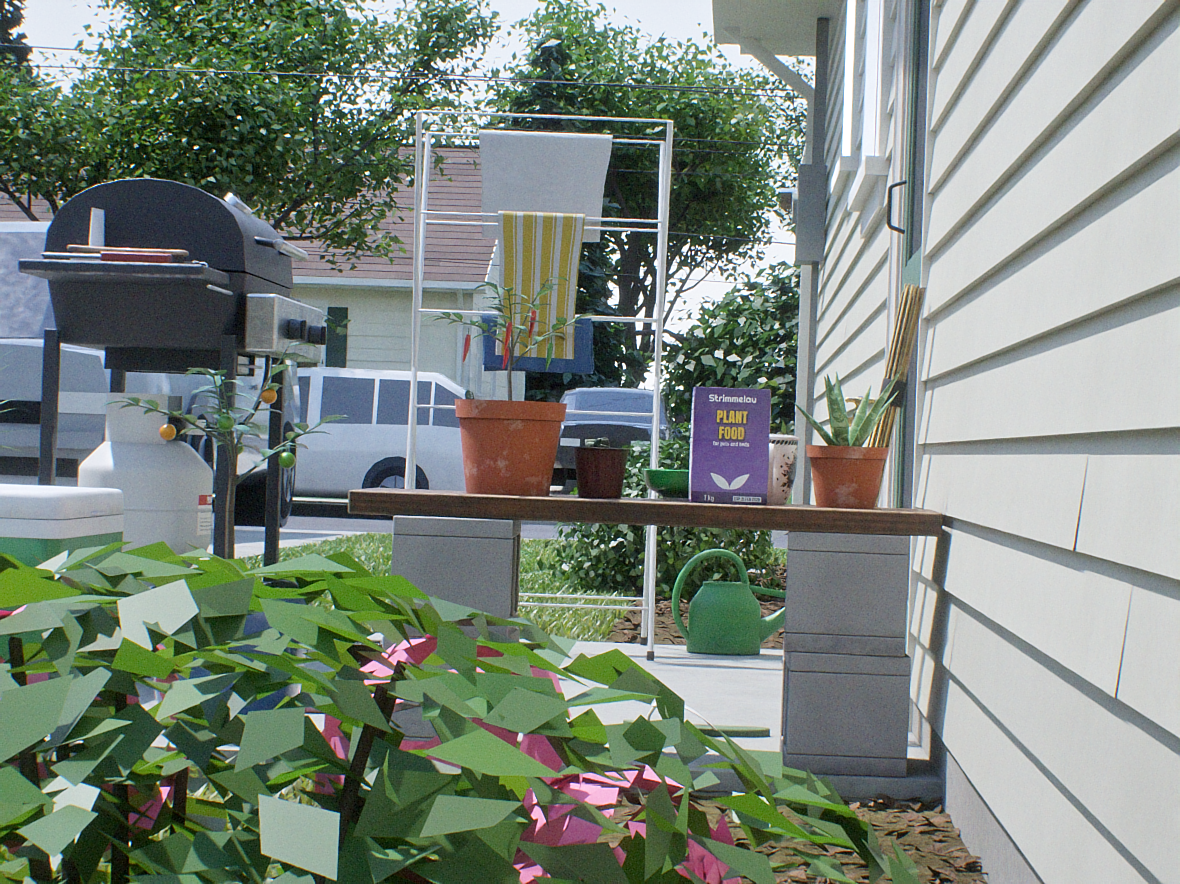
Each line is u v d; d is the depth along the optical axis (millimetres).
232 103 30486
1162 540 2000
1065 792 2561
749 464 4059
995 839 3179
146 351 5876
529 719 893
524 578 10379
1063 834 2531
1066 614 2562
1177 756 1931
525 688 902
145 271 5370
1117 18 2346
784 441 4195
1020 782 2919
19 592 911
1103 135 2428
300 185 31381
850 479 4077
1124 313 2295
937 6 4687
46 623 873
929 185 4672
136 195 5675
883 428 4516
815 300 10749
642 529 9462
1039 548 2865
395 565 4042
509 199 6508
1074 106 2675
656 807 965
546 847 959
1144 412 2097
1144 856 2006
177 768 1015
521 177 6509
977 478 3579
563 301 6173
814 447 4095
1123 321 2294
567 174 6512
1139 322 2197
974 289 3799
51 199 31115
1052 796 2647
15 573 905
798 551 4013
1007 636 3156
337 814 782
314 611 913
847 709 4005
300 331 5812
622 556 9307
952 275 4103
